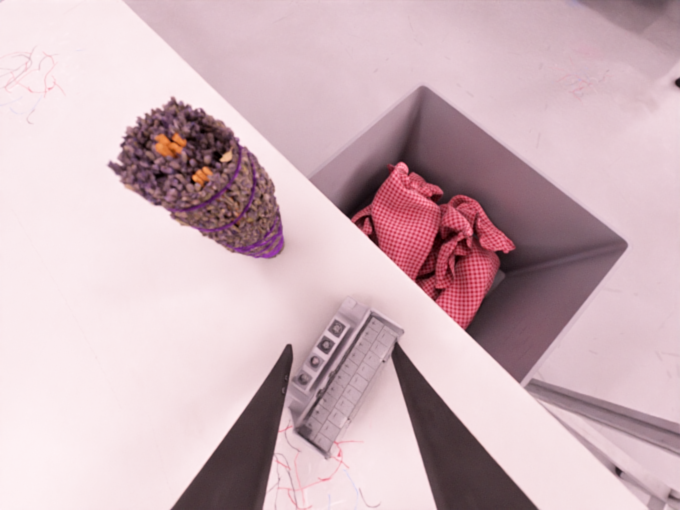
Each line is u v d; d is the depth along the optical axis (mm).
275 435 119
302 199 217
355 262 203
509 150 617
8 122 237
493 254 818
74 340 190
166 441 173
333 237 208
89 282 200
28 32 263
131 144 90
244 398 180
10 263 204
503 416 176
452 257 739
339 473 169
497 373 183
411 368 145
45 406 179
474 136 661
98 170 224
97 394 181
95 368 185
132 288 199
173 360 186
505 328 681
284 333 190
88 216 214
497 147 635
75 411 178
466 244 734
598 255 617
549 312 591
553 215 649
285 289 198
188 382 182
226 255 205
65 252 206
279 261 204
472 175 753
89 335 190
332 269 202
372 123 636
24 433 175
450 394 180
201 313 194
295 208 215
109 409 178
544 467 169
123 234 210
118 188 220
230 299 196
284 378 143
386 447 172
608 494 165
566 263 700
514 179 661
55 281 200
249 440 107
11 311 195
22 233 210
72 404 179
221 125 101
